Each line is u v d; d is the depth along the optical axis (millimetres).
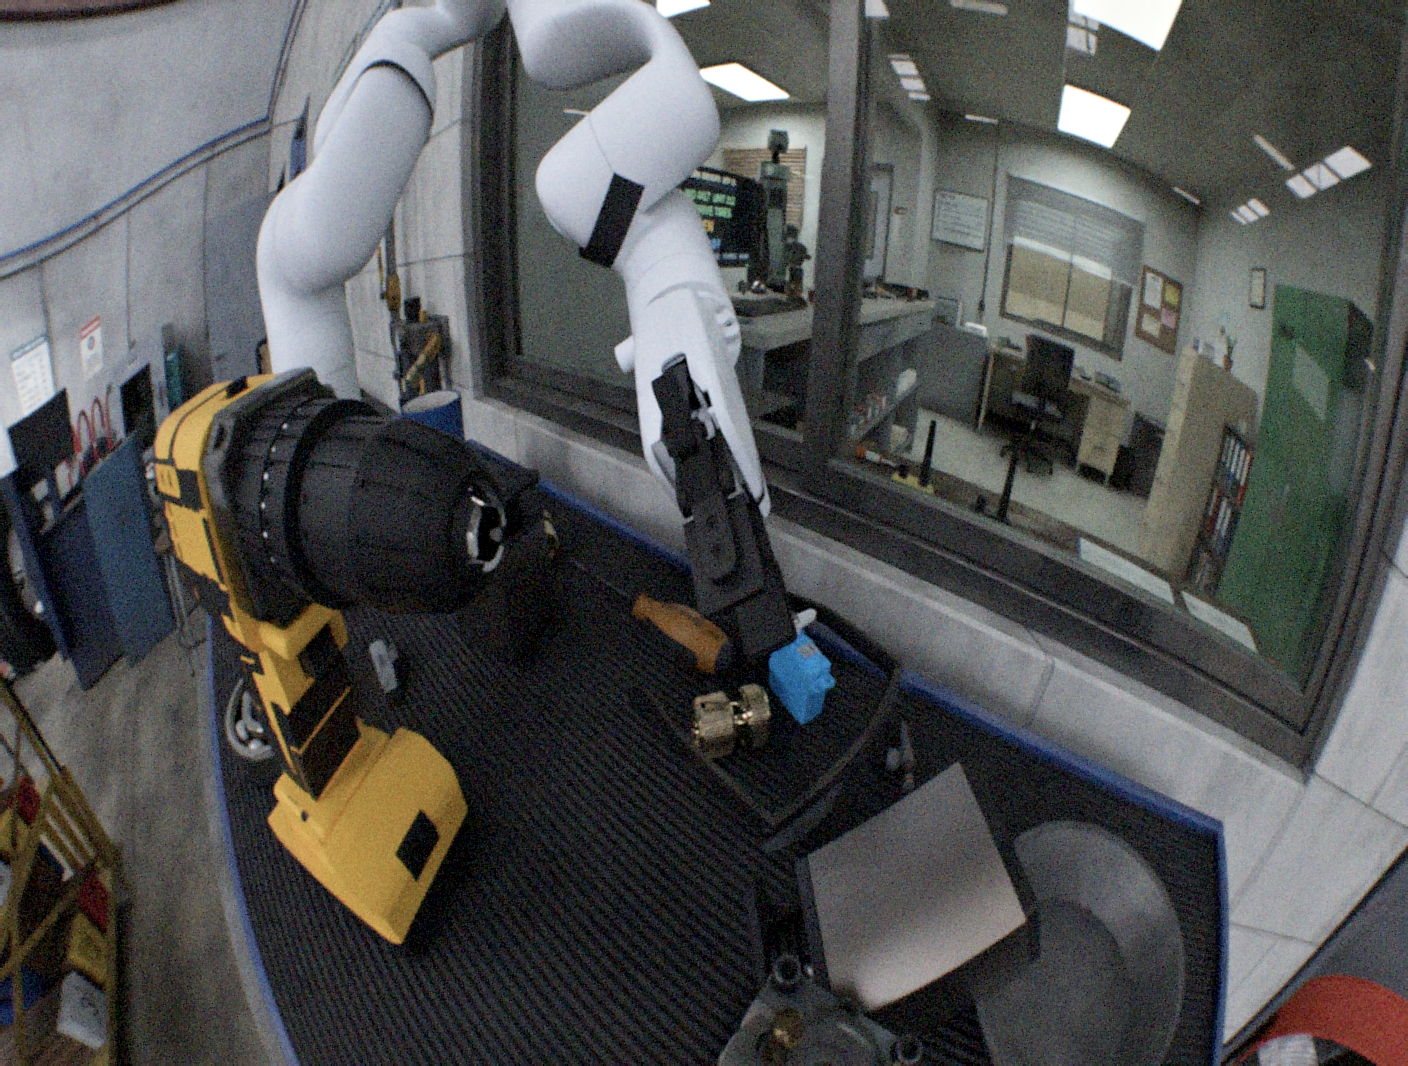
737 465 268
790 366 2318
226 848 169
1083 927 179
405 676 322
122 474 960
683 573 456
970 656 412
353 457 89
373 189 282
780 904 226
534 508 356
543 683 336
